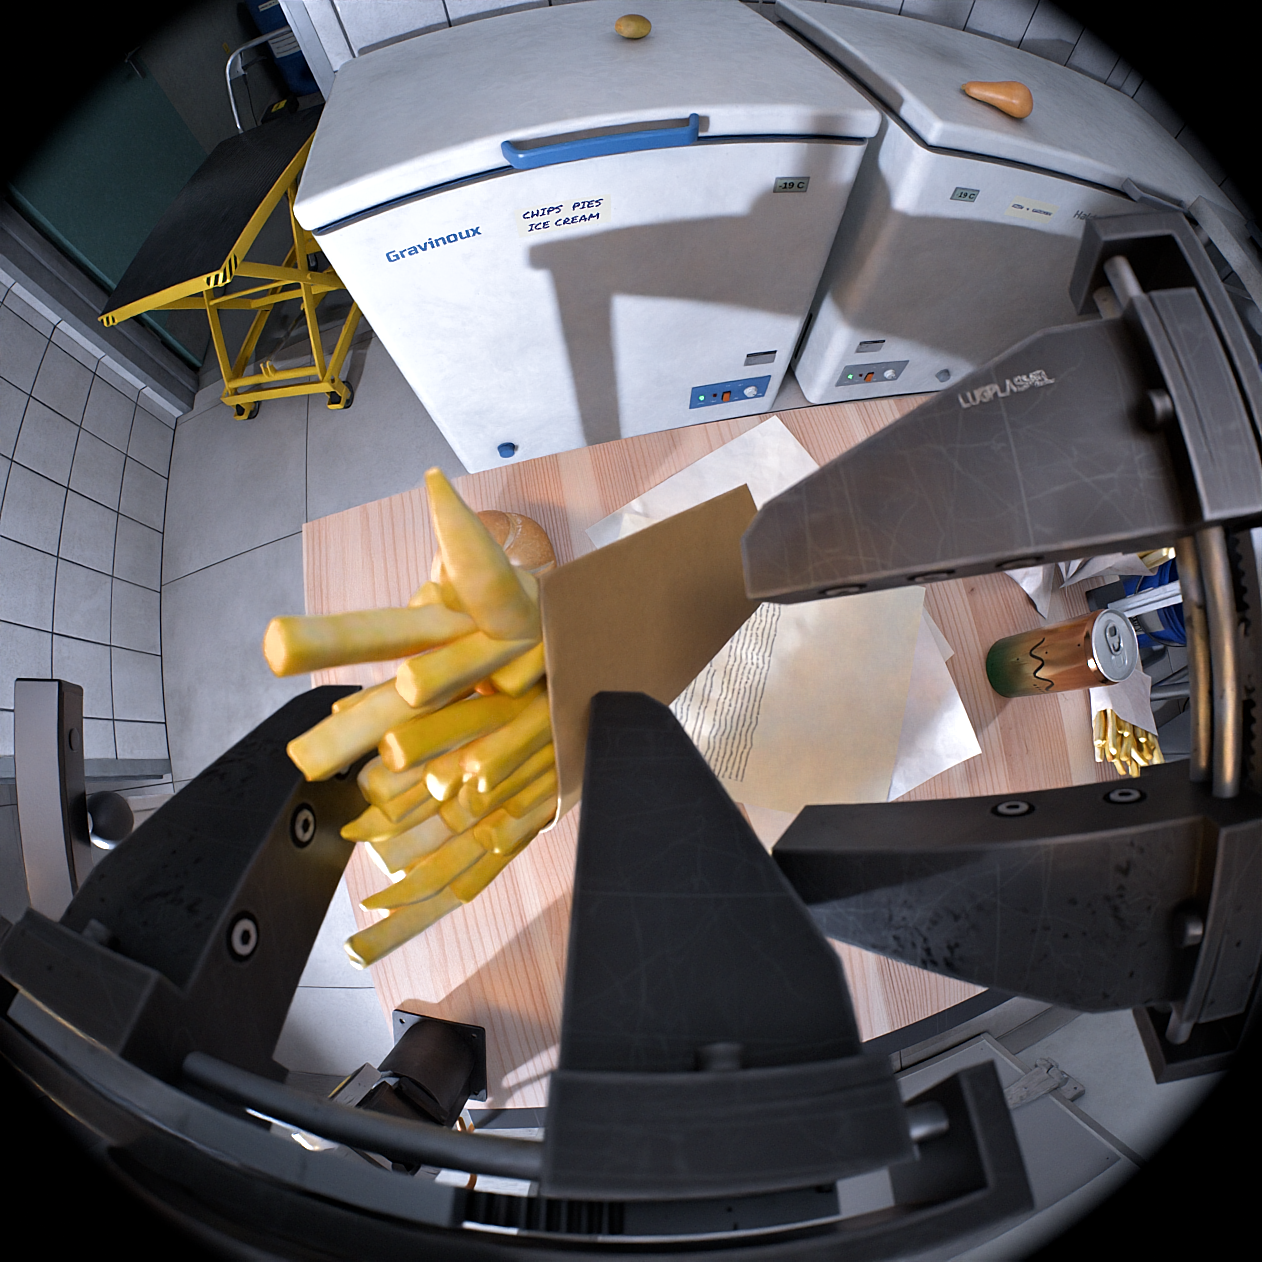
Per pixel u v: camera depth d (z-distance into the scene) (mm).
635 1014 50
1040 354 59
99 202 778
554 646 92
